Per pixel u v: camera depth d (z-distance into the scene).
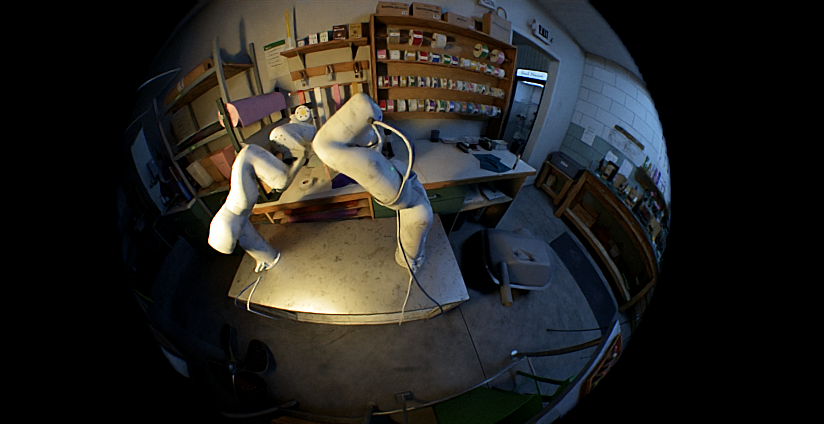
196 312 0.619
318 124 1.115
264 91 0.814
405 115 1.204
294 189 0.813
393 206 0.363
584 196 1.481
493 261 1.030
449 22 0.620
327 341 0.824
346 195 0.763
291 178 0.387
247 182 0.307
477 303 1.020
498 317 0.897
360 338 0.865
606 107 0.739
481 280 1.169
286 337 0.789
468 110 1.113
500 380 0.506
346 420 0.290
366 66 0.890
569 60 0.800
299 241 0.662
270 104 0.674
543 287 0.840
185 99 0.400
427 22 0.646
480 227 1.636
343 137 0.292
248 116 0.501
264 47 0.594
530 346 0.636
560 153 1.806
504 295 0.705
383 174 0.308
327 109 1.055
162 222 1.016
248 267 0.525
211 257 1.191
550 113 1.363
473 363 0.666
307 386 0.526
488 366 0.621
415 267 0.545
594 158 1.208
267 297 0.440
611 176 0.836
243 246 0.430
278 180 0.359
